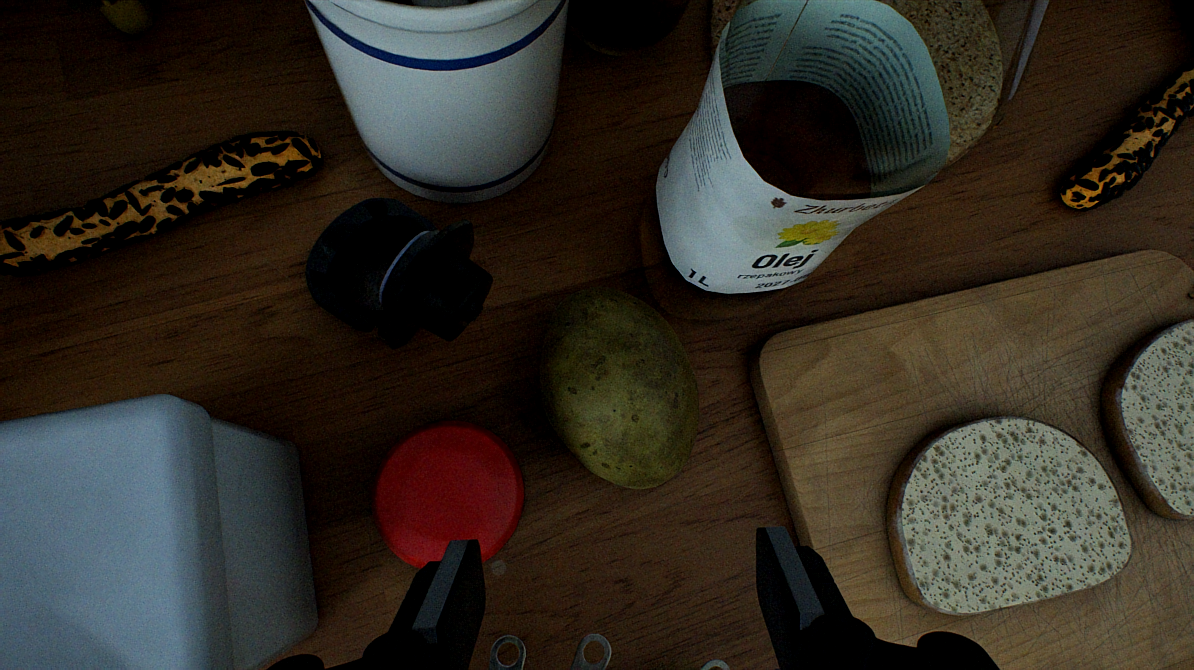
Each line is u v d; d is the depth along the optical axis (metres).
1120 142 0.412
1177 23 0.468
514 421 0.345
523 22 0.246
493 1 0.227
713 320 0.372
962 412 0.359
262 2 0.382
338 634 0.312
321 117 0.370
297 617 0.281
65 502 0.199
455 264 0.281
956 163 0.417
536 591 0.327
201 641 0.194
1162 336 0.371
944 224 0.406
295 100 0.371
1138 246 0.420
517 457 0.341
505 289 0.361
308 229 0.355
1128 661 0.338
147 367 0.328
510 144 0.323
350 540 0.322
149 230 0.332
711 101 0.241
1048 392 0.368
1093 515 0.341
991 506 0.335
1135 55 0.456
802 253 0.280
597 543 0.336
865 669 0.122
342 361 0.341
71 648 0.190
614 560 0.335
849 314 0.383
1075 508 0.340
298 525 0.305
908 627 0.328
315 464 0.328
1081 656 0.336
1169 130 0.420
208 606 0.199
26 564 0.194
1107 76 0.449
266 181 0.342
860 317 0.364
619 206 0.381
